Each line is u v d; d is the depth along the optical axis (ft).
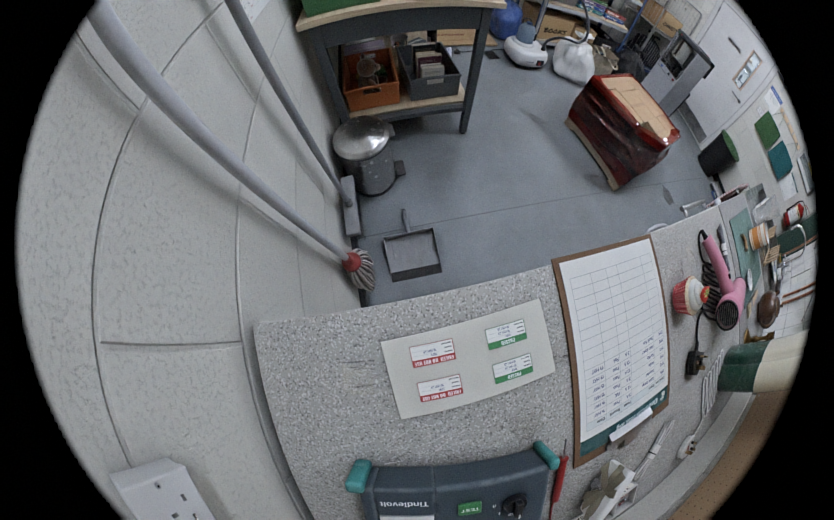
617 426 0.740
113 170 0.317
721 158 3.514
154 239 0.514
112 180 0.317
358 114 3.855
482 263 3.978
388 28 2.275
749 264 0.883
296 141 2.050
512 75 5.224
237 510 0.358
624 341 0.863
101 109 0.200
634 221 4.136
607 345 0.865
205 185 0.824
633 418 0.739
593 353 0.861
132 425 0.201
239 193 1.105
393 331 0.929
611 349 0.859
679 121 5.254
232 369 0.774
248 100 1.193
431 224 4.166
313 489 0.714
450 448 0.791
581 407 0.796
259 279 1.187
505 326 0.912
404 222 3.995
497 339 0.900
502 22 5.053
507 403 0.838
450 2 1.925
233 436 0.599
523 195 4.290
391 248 4.057
